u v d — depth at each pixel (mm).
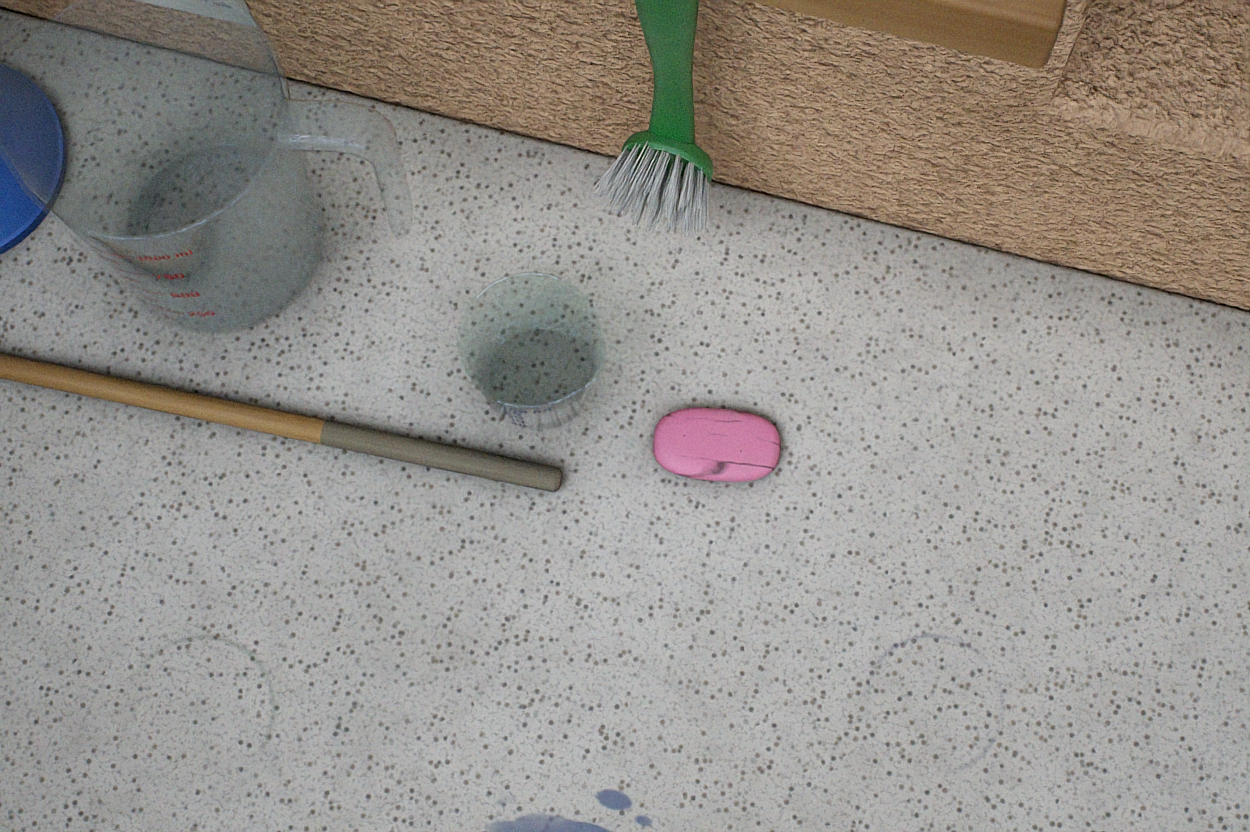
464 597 889
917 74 795
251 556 896
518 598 888
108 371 924
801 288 931
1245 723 866
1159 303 925
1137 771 860
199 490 906
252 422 905
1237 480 899
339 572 893
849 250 936
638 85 875
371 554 896
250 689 878
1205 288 917
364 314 931
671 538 895
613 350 923
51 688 880
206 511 903
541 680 877
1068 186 855
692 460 896
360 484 906
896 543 893
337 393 919
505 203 946
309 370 923
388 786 864
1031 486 900
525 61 882
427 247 940
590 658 879
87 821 862
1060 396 912
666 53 763
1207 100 792
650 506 900
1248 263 879
